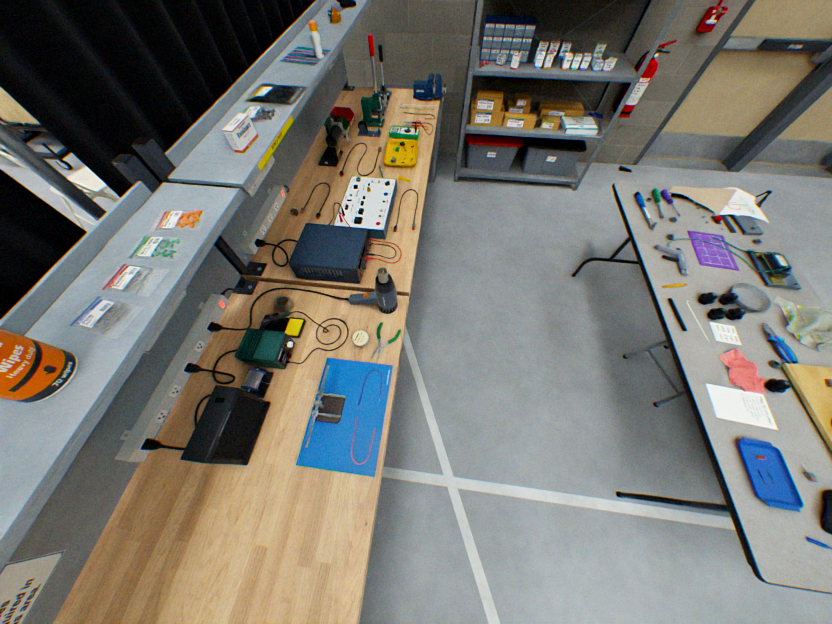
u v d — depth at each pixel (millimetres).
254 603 730
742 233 1545
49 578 661
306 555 777
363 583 748
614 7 2101
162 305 622
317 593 738
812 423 1050
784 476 960
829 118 2629
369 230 1339
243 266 1230
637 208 1653
